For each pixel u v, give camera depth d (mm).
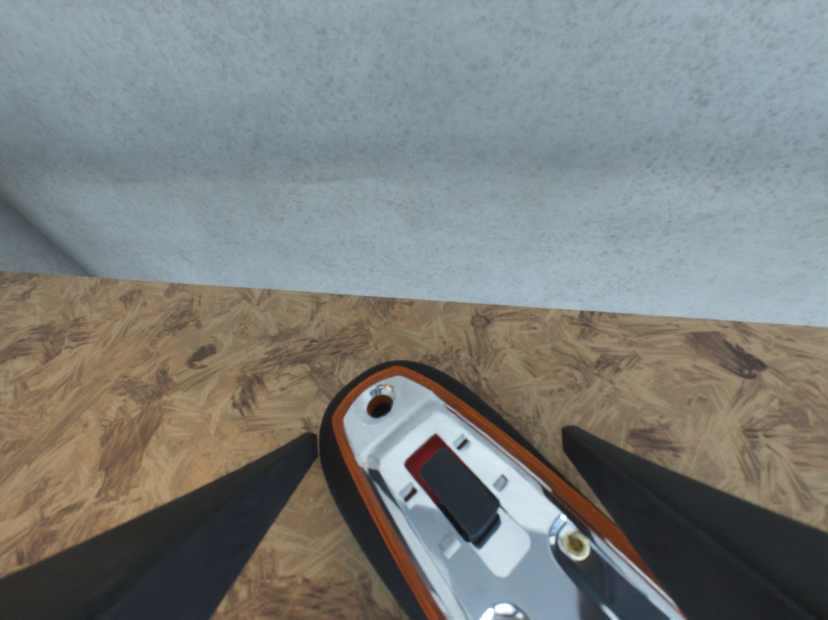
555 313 148
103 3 303
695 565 50
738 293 392
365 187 389
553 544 79
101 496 118
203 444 127
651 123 285
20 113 412
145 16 304
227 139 380
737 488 99
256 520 74
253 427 129
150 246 560
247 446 124
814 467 100
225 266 558
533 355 136
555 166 327
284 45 298
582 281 426
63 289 202
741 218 328
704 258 367
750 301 396
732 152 288
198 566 56
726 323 135
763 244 342
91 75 357
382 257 468
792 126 266
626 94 273
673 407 116
